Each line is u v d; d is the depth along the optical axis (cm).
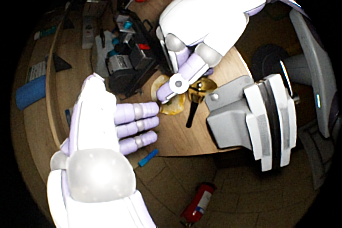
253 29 50.3
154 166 57.6
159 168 59.5
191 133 31.5
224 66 19.1
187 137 33.1
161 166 61.2
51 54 13.3
